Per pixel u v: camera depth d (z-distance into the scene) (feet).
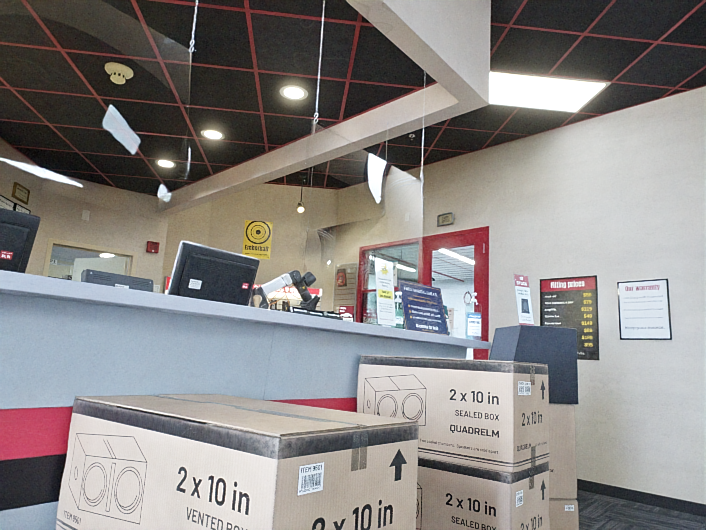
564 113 17.924
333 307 25.876
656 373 15.471
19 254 4.988
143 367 4.836
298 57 10.776
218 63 11.168
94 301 4.265
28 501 4.138
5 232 4.861
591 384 16.709
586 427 16.606
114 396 4.513
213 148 15.797
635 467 15.464
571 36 13.827
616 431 15.977
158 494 3.403
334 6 9.170
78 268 21.350
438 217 21.955
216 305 5.060
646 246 16.228
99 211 19.690
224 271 6.846
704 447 14.372
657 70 15.156
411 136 20.245
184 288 6.452
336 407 6.965
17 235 4.938
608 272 16.900
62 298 4.149
